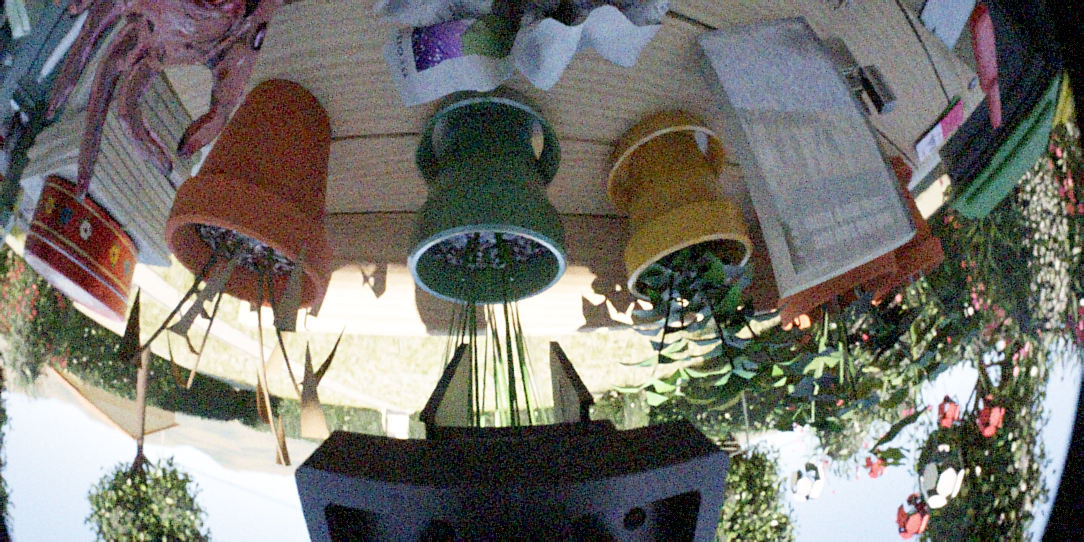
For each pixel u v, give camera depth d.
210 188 0.128
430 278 0.258
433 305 0.330
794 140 0.146
